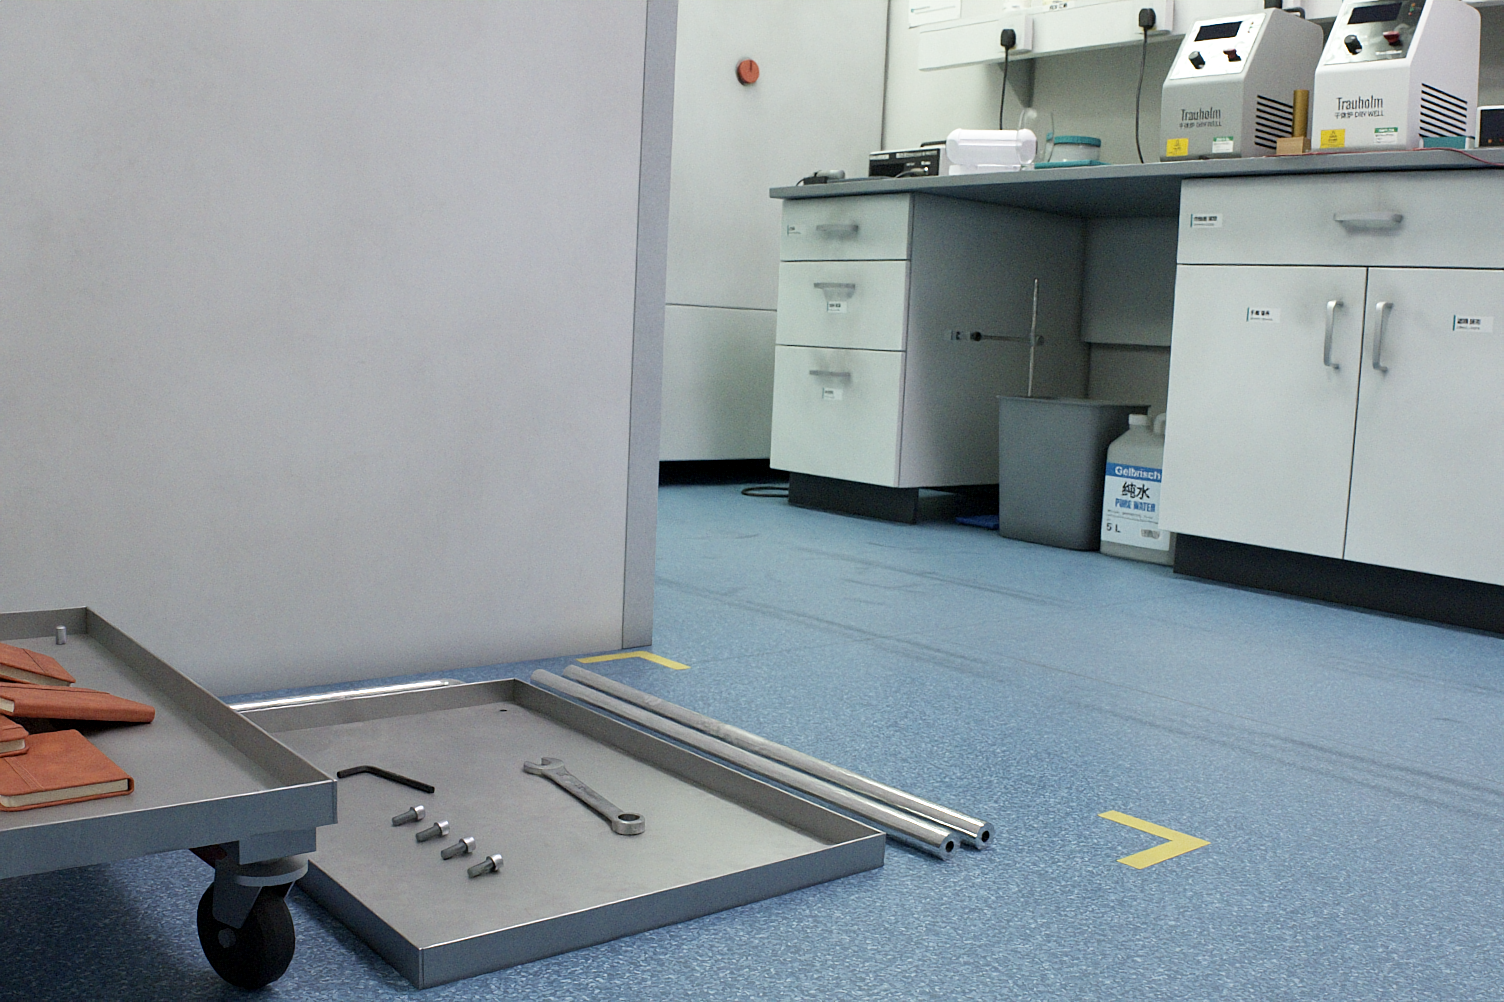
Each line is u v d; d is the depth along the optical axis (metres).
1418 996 0.937
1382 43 2.432
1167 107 2.766
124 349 1.464
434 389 1.701
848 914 1.064
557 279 1.788
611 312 1.846
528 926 0.950
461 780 1.327
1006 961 0.989
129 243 1.452
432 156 1.658
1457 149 2.213
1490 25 2.840
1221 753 1.535
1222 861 1.200
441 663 1.754
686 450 3.942
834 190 3.376
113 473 1.473
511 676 1.745
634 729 1.435
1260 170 2.501
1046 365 3.614
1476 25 2.525
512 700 1.621
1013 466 3.174
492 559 1.781
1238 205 2.579
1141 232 3.520
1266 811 1.338
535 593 1.828
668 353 3.862
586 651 1.889
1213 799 1.372
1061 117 3.757
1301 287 2.489
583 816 1.246
